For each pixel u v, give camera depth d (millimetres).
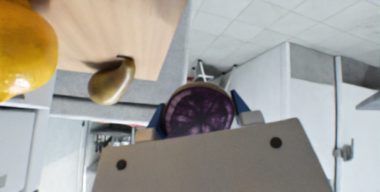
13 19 95
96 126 2249
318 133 1685
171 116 136
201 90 126
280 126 97
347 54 1780
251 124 113
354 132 1748
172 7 124
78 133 1589
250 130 100
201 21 1493
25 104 178
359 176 1713
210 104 131
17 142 196
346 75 1792
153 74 323
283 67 1686
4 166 180
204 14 1386
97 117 543
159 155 101
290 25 1401
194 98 129
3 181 180
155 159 100
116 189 92
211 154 95
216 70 2882
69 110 521
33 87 116
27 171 222
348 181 1660
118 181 95
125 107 570
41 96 207
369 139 1813
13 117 187
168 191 86
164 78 613
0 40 90
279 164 83
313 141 1656
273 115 1760
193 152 98
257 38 1698
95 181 98
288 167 81
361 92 1845
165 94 609
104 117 549
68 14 136
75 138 1519
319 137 1684
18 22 97
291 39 1631
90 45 201
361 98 1835
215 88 126
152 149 105
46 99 219
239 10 1291
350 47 1621
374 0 1006
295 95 1641
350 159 1625
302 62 1707
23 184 213
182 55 638
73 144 1478
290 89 1630
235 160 90
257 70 2113
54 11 131
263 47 1882
